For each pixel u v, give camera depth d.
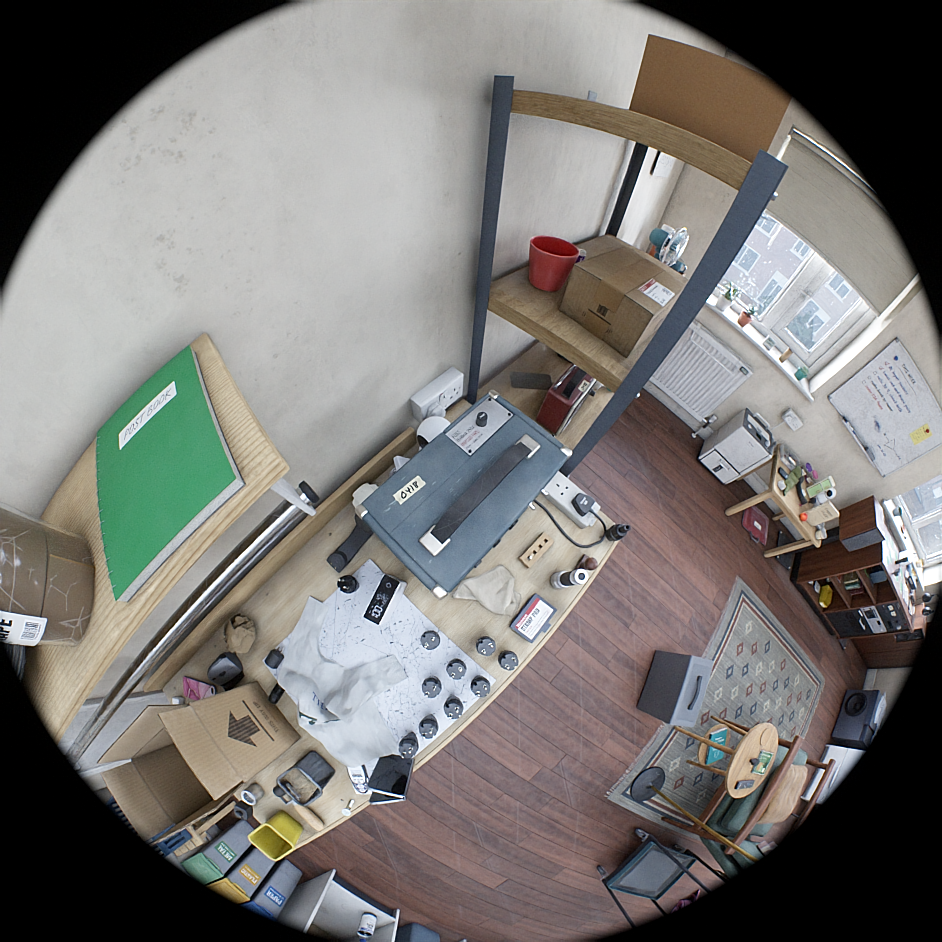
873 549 0.759
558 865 0.694
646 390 2.119
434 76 0.171
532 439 0.461
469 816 0.898
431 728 0.440
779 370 1.169
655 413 2.023
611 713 1.164
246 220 0.194
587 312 0.485
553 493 0.717
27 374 0.081
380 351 0.506
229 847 0.451
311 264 0.292
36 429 0.107
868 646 0.889
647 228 1.107
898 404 0.530
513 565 0.671
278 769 0.407
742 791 0.497
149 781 0.182
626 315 0.427
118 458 0.157
